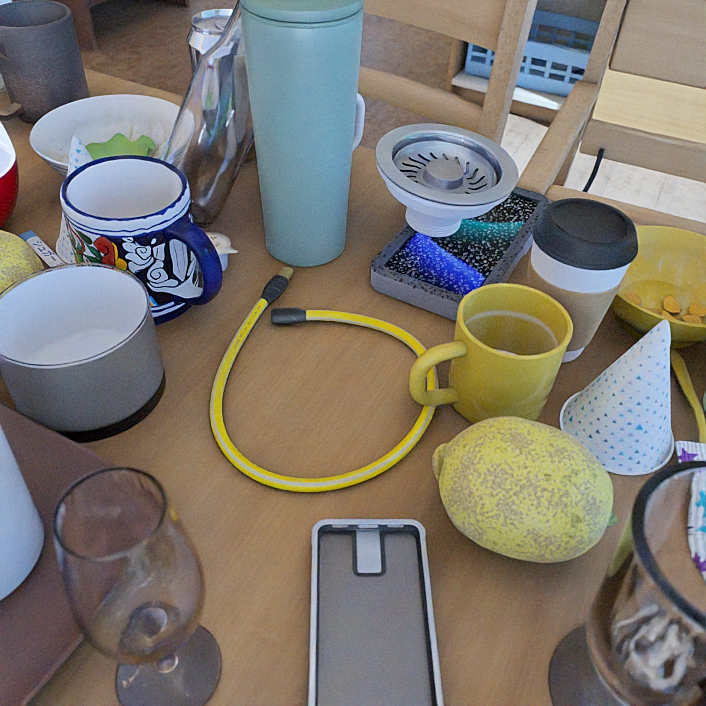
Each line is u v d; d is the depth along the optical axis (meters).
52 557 0.374
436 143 0.583
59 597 0.358
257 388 0.475
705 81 0.894
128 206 0.528
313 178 0.513
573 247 0.425
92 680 0.335
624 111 2.160
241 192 0.651
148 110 0.675
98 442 0.437
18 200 0.628
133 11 2.988
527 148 2.241
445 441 0.448
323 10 0.431
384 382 0.483
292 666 0.344
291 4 0.434
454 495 0.366
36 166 0.671
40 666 0.329
